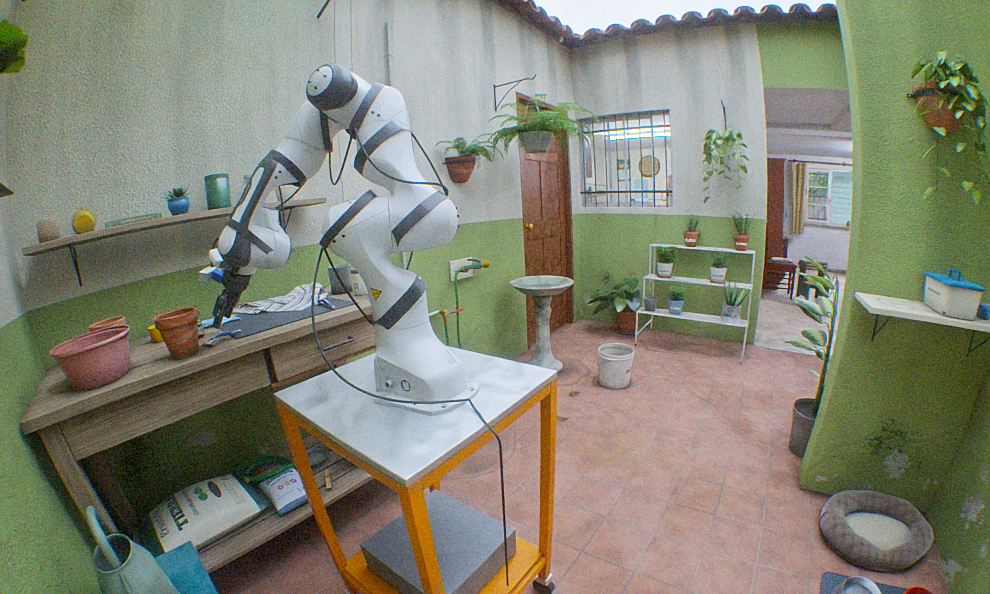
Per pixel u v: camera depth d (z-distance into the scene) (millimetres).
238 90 1182
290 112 1379
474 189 2372
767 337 2982
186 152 1089
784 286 4846
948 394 808
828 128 3276
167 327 778
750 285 2596
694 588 971
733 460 1550
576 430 1969
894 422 972
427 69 1904
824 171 5515
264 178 709
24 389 563
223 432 1351
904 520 850
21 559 279
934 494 857
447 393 706
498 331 2786
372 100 656
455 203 2258
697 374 2454
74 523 578
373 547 911
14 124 568
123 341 719
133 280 1021
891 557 743
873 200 891
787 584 876
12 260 630
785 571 926
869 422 1042
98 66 741
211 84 1091
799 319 3375
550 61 2870
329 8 1371
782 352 2639
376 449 579
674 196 2980
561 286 2399
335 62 1408
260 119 1286
